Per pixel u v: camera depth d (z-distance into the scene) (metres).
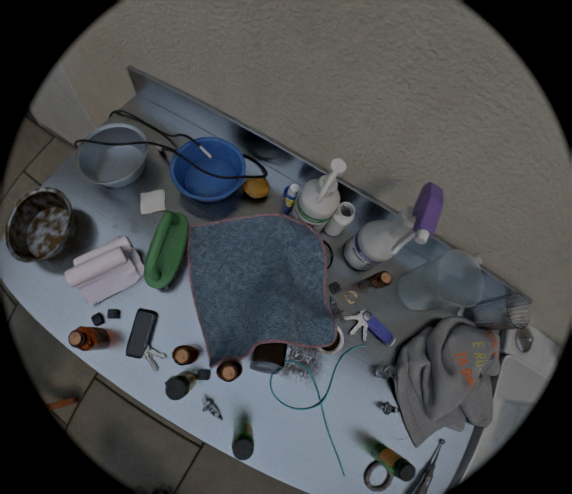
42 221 0.462
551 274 0.432
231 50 0.397
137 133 0.519
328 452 0.425
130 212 0.507
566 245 0.362
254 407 0.432
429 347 0.490
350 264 0.547
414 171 0.426
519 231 0.404
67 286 0.437
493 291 0.559
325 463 0.418
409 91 0.321
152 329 0.442
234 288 0.491
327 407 0.452
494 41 0.218
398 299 0.548
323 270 0.527
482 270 0.521
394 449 0.443
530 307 0.547
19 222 0.427
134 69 0.537
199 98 0.535
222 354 0.442
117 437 1.004
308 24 0.309
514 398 0.774
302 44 0.337
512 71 0.232
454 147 0.353
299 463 0.411
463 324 0.525
